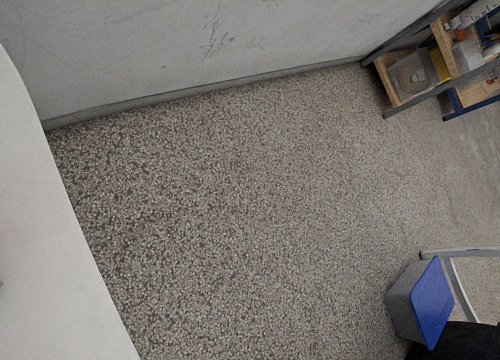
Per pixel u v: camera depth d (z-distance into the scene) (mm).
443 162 2343
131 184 923
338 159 1542
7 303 145
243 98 1268
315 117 1515
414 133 2136
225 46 875
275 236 1193
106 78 730
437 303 1472
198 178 1058
